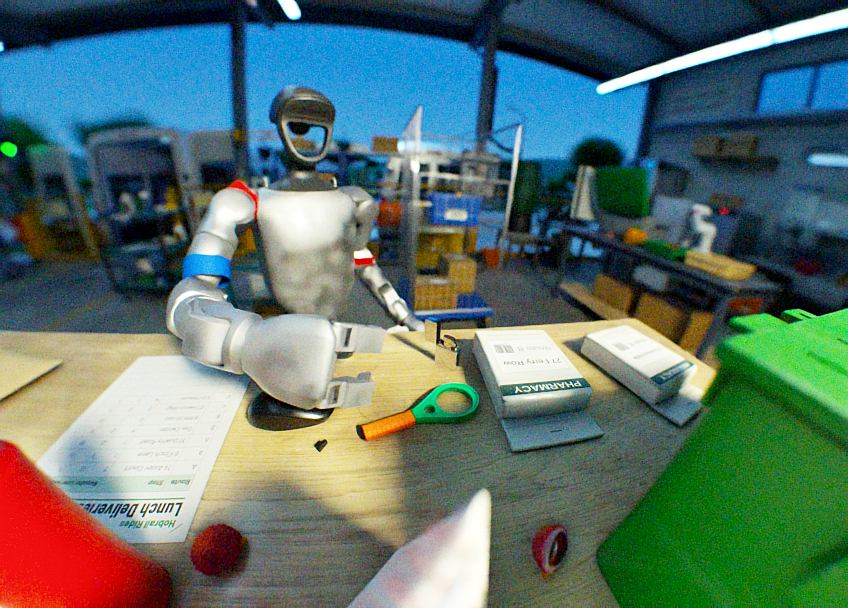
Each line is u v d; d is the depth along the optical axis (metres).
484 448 0.273
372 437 0.264
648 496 0.133
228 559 0.134
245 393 0.300
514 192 3.727
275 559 0.151
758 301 2.381
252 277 1.496
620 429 0.301
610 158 25.119
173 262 3.106
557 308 2.777
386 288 0.733
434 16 3.495
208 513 0.167
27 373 0.213
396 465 0.245
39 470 0.066
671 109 3.699
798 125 2.065
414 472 0.240
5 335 0.273
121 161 3.174
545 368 0.349
